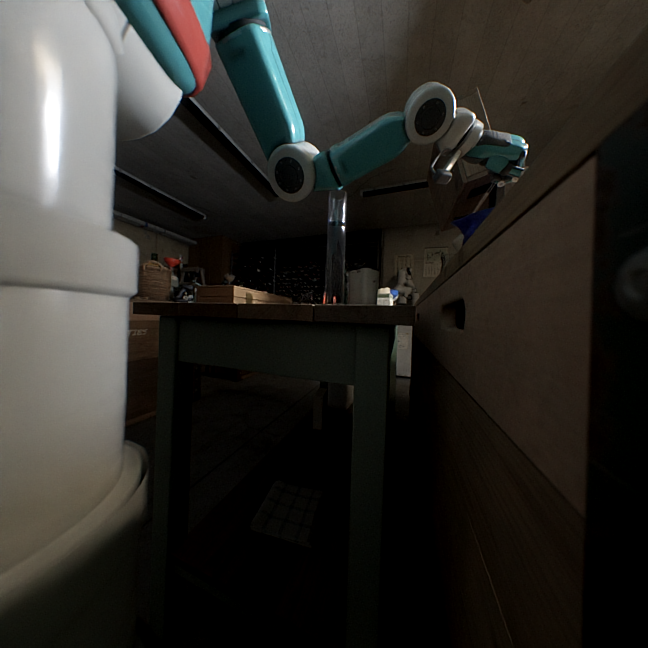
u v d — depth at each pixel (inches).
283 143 13.19
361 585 13.96
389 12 43.03
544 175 3.99
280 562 19.59
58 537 4.00
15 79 3.63
